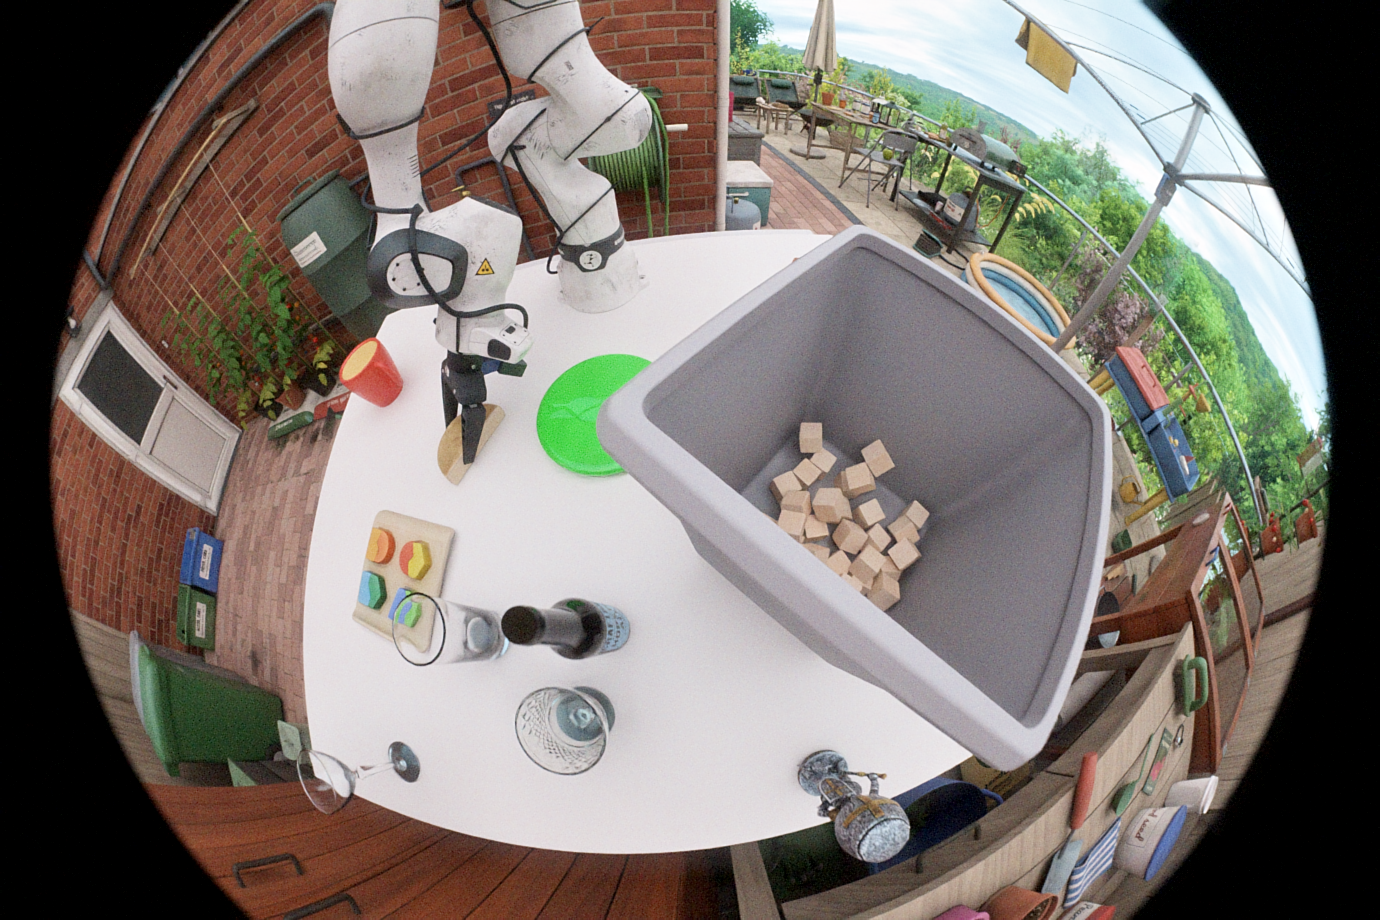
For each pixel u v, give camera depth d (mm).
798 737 316
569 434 481
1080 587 107
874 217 2365
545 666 360
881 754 293
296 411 1491
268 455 1466
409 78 127
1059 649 97
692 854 450
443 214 260
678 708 339
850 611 111
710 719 332
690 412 207
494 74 714
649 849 249
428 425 525
